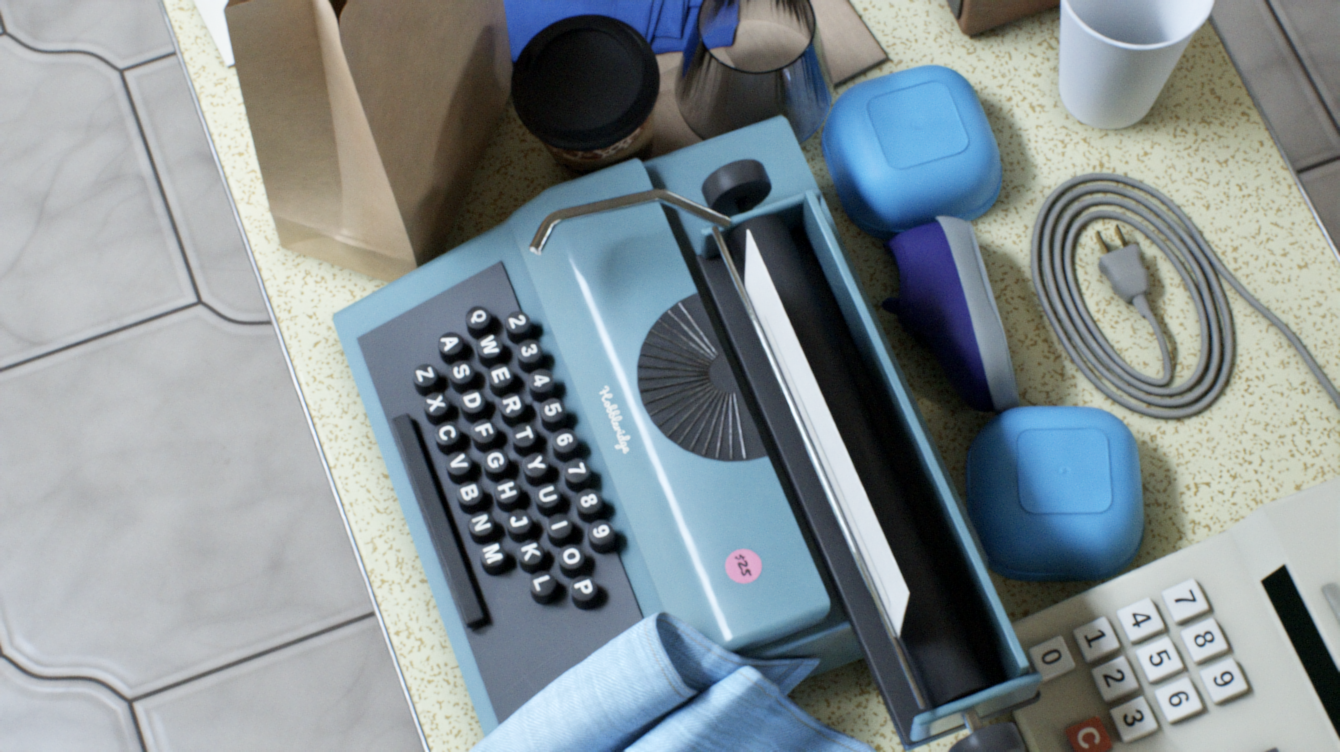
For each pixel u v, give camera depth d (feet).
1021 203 5.165
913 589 4.392
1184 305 5.075
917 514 4.568
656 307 4.721
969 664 4.344
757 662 4.516
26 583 7.442
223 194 7.936
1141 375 5.000
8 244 7.871
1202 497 4.916
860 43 5.293
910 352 5.037
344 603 7.415
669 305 4.723
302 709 7.292
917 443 4.475
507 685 4.651
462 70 4.895
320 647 7.363
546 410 4.712
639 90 4.808
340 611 7.406
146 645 7.367
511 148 5.217
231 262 7.844
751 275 4.512
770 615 4.488
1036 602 4.835
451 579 4.697
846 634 4.584
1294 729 4.561
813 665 4.633
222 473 7.574
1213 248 5.124
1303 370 5.019
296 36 4.475
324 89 4.633
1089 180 5.176
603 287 4.738
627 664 4.419
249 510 7.528
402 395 4.873
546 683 4.627
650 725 4.522
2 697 7.308
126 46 8.144
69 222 7.900
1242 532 4.673
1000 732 4.287
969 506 4.878
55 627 7.389
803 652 4.584
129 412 7.651
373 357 4.915
